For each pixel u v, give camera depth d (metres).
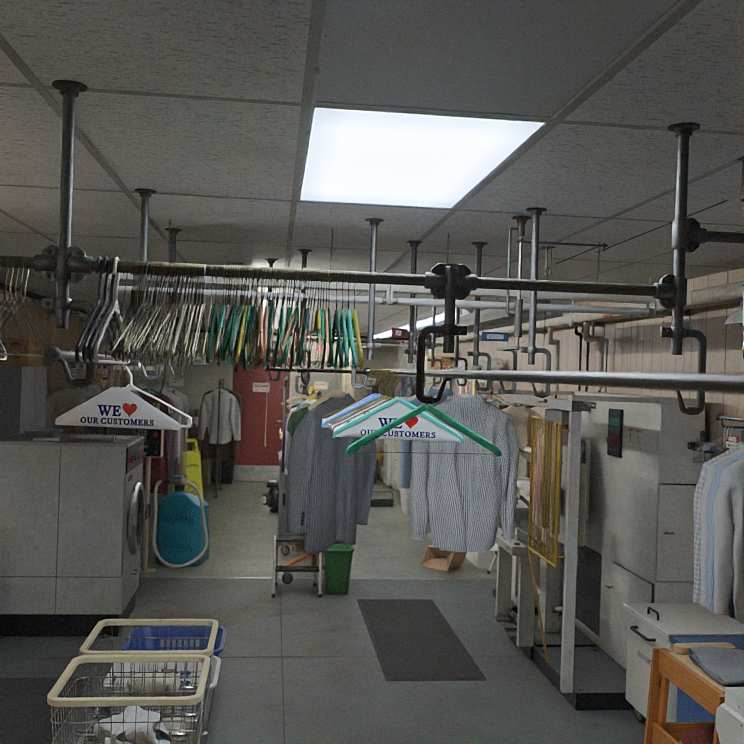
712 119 2.116
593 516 5.975
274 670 5.434
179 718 3.981
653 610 4.597
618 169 2.651
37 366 7.210
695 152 2.427
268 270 2.046
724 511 3.730
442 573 8.226
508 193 3.056
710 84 1.867
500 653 5.913
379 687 5.201
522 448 7.479
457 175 2.811
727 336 4.938
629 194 3.003
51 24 1.654
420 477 4.320
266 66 1.847
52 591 5.957
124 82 1.983
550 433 5.097
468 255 4.683
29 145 2.592
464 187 2.988
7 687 4.991
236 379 14.301
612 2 1.486
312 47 1.726
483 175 2.799
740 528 3.740
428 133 2.330
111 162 2.788
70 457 5.967
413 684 5.270
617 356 6.510
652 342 5.918
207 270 2.036
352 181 2.951
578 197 3.079
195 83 1.973
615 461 5.626
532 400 5.673
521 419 7.763
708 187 2.858
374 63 1.818
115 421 2.770
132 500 6.174
